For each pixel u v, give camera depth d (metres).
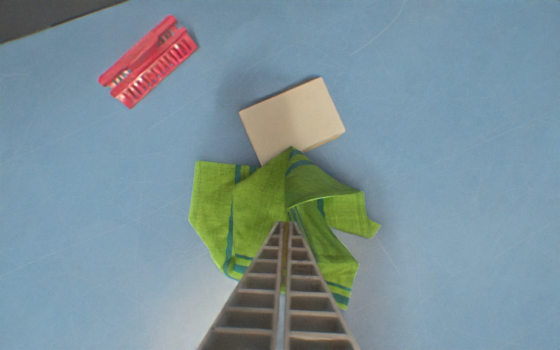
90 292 0.324
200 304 0.327
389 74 0.347
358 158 0.341
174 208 0.331
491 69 0.351
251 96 0.339
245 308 0.125
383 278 0.336
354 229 0.322
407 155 0.343
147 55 0.292
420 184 0.342
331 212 0.328
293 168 0.256
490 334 0.338
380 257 0.337
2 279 0.321
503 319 0.339
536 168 0.348
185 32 0.309
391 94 0.346
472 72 0.350
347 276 0.332
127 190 0.330
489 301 0.339
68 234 0.325
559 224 0.346
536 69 0.354
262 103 0.308
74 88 0.332
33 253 0.323
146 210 0.330
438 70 0.349
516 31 0.355
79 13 0.332
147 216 0.329
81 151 0.330
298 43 0.344
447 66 0.350
